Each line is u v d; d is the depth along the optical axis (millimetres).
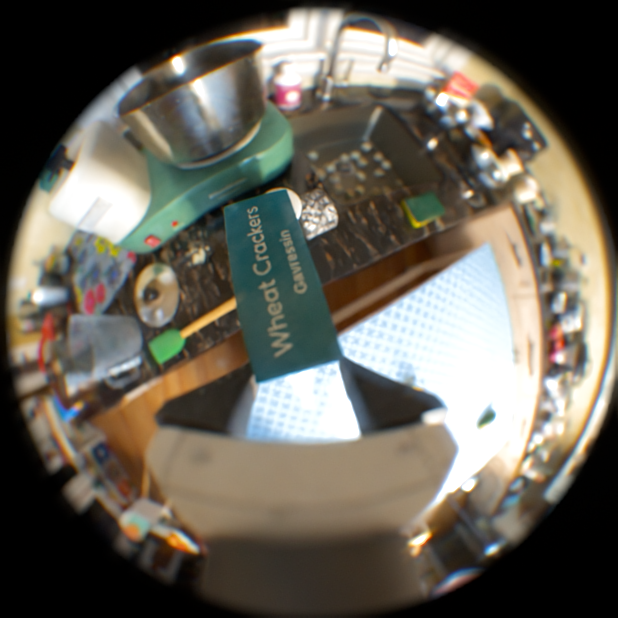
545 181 360
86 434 860
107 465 1026
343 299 1316
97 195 122
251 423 557
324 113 389
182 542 557
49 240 174
